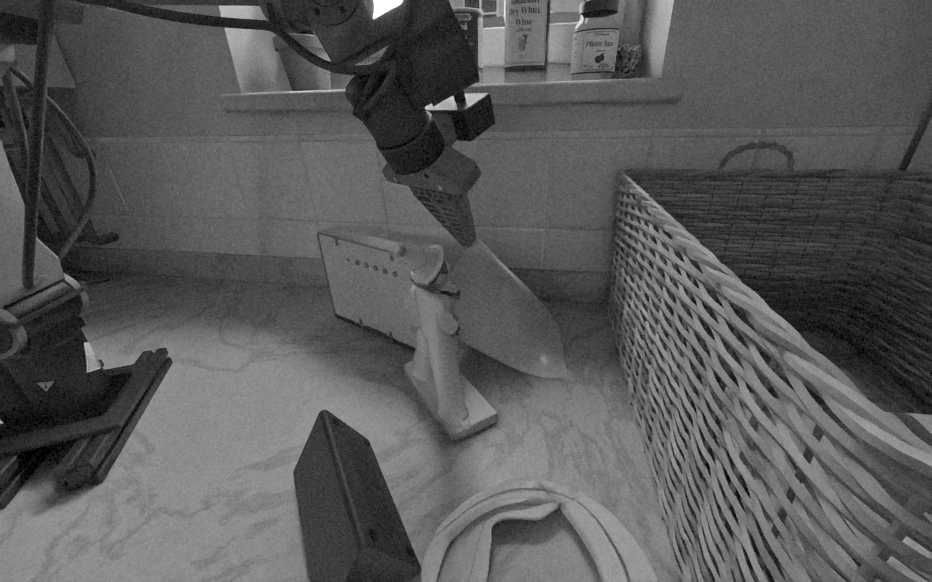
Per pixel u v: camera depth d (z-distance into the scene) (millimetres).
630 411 453
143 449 420
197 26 629
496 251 698
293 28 299
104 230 852
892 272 502
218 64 650
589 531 312
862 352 544
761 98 531
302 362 557
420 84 312
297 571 305
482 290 492
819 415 141
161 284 822
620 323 523
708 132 554
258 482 379
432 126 345
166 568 310
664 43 533
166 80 680
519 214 659
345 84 797
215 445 422
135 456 412
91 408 424
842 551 250
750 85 527
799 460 152
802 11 484
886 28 476
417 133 336
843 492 133
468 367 536
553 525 333
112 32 660
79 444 391
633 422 437
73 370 408
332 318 671
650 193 564
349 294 609
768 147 512
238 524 341
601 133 580
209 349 593
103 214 832
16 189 352
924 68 486
